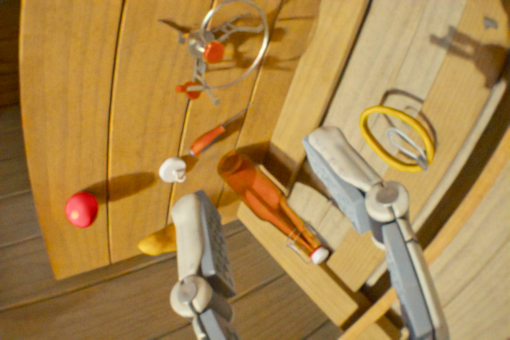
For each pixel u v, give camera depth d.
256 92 0.609
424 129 0.418
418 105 0.507
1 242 0.600
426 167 0.400
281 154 0.713
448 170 0.488
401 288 0.062
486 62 0.356
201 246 0.091
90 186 0.489
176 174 0.578
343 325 0.631
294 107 0.659
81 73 0.370
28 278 0.567
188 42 0.449
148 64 0.430
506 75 0.369
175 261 0.753
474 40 0.361
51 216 0.465
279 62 0.596
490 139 0.414
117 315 0.590
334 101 0.643
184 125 0.551
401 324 0.594
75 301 0.577
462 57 0.384
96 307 0.586
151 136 0.514
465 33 0.369
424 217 0.533
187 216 0.103
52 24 0.303
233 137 0.648
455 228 0.328
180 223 0.103
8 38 0.866
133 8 0.361
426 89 0.489
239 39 0.504
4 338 0.432
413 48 0.489
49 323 0.510
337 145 0.099
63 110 0.382
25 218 0.685
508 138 0.262
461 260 0.480
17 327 0.467
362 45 0.565
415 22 0.474
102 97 0.413
